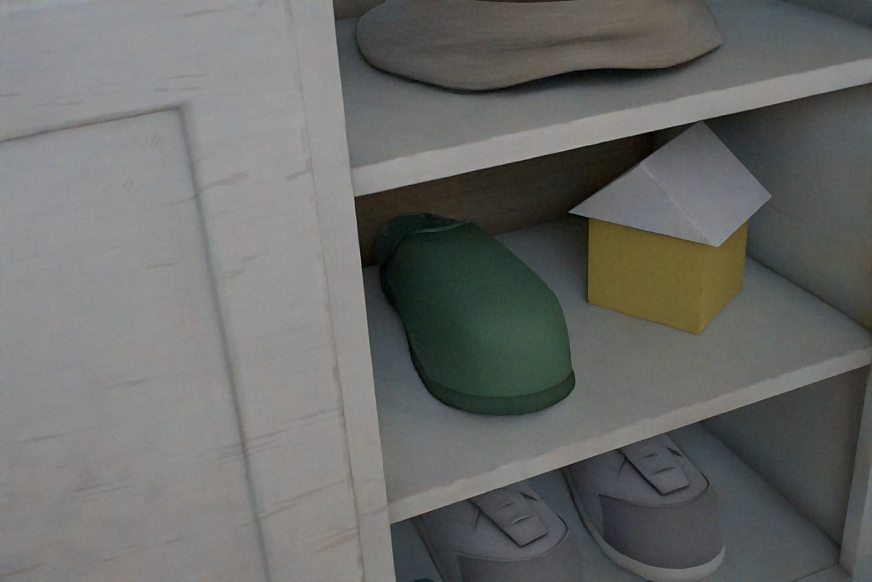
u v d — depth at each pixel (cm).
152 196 47.0
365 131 59.0
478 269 73.1
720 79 63.3
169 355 50.4
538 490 98.4
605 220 79.8
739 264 84.0
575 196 100.9
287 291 51.2
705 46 65.4
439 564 87.9
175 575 55.9
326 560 59.5
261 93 46.5
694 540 83.4
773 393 75.0
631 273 81.5
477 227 78.7
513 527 81.3
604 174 101.2
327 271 54.0
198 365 51.6
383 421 72.6
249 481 55.9
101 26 42.6
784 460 94.1
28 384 48.0
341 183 52.2
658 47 63.3
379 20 71.8
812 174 81.6
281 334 52.1
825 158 79.8
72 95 43.3
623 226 80.2
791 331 79.8
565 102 61.3
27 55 42.0
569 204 101.0
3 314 46.2
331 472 57.0
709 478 98.3
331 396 54.9
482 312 69.1
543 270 91.5
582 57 61.2
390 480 66.7
